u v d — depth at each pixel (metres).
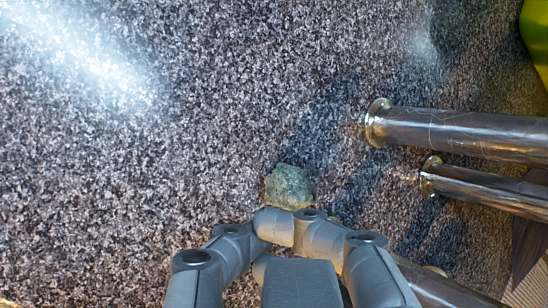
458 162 0.409
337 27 0.292
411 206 0.373
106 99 0.211
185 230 0.249
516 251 0.534
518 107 0.476
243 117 0.260
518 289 0.568
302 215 0.167
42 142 0.195
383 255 0.126
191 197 0.248
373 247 0.131
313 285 0.064
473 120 0.239
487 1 0.404
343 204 0.322
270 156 0.276
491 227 0.478
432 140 0.267
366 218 0.340
